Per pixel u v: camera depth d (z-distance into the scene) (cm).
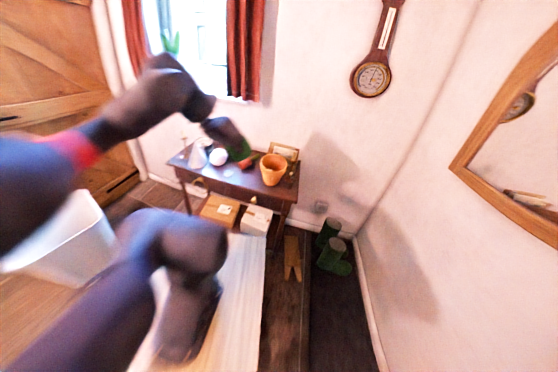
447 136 61.7
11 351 59.8
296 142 100.1
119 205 124.0
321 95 85.0
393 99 76.8
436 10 58.1
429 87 70.2
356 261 106.2
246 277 47.5
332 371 59.8
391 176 93.6
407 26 63.5
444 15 57.9
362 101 81.0
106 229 77.3
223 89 113.8
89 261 70.5
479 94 50.2
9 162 8.6
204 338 32.8
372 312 75.0
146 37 87.7
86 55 91.4
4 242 7.9
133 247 21.8
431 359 46.5
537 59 35.3
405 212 76.4
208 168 83.5
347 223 118.4
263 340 66.9
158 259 24.6
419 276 57.0
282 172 72.5
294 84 86.2
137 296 16.3
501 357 35.3
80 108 92.5
